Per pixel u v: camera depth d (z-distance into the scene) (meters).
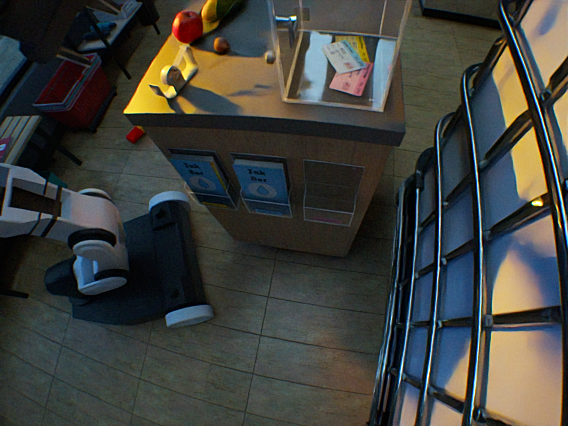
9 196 0.530
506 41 0.414
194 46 0.548
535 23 0.368
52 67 1.567
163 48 0.561
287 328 1.156
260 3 0.591
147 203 1.461
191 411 1.051
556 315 0.269
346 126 0.428
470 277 0.536
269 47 0.517
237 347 1.144
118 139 1.674
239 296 1.228
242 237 1.160
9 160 1.163
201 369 1.119
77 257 1.011
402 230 1.141
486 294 0.441
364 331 1.116
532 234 0.360
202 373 1.112
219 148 0.559
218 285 1.256
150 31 2.150
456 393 0.472
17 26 0.209
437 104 1.522
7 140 1.210
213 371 1.112
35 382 1.136
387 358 0.960
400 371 0.760
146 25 2.188
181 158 0.594
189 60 0.501
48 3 0.218
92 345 1.193
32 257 1.418
